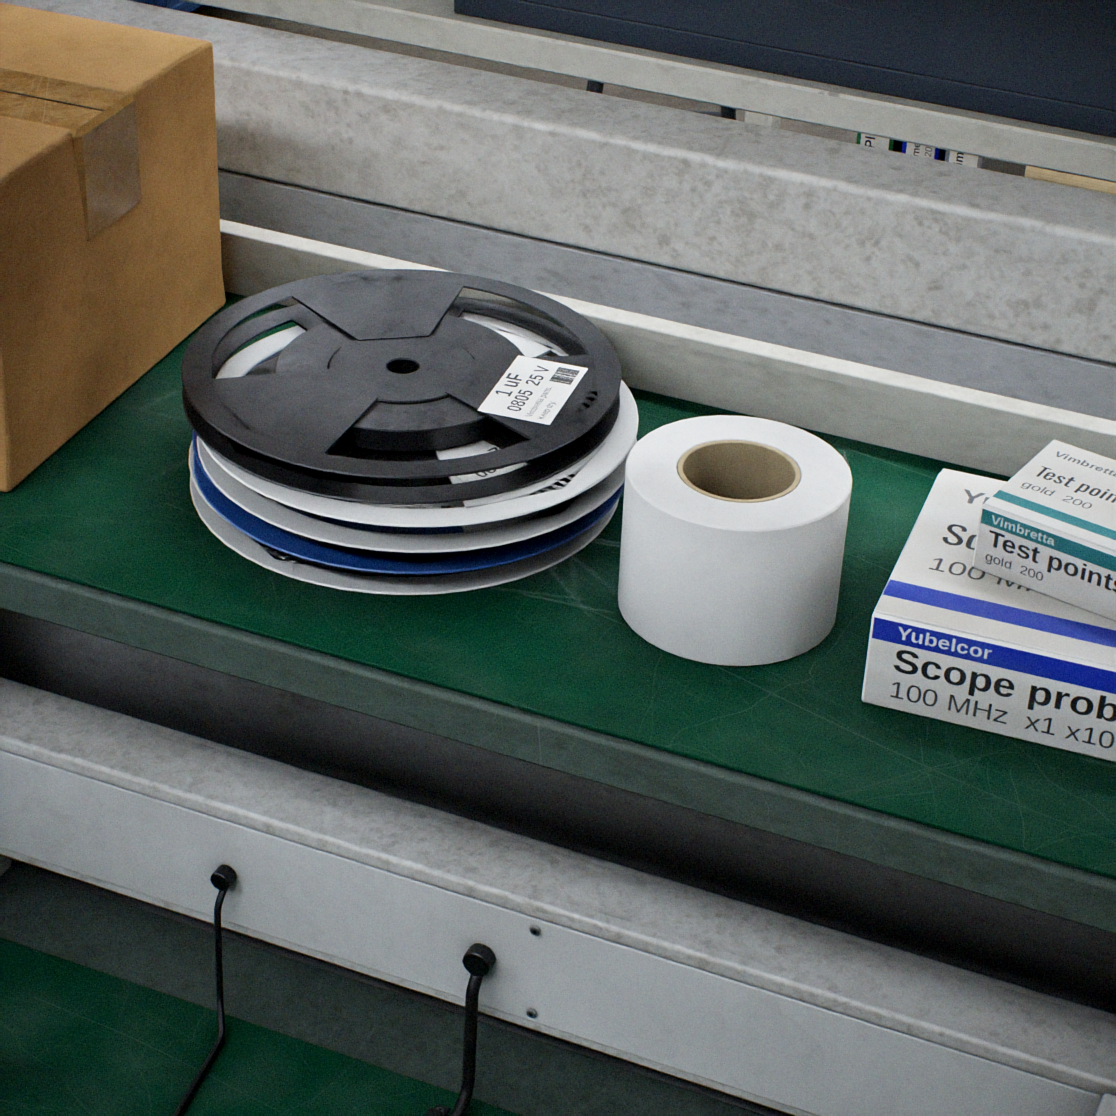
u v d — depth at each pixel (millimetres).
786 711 883
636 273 1149
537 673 897
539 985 1294
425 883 1292
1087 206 1074
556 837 1345
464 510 920
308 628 916
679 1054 1278
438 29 1243
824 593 907
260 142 1197
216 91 1193
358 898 1316
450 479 940
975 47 1145
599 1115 1344
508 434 967
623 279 1153
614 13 1211
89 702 1441
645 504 890
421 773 1362
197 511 982
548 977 1288
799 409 1058
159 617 925
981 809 839
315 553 935
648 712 879
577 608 934
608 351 1006
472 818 1364
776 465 924
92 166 990
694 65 1198
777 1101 1266
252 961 1438
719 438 928
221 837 1336
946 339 1101
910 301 1099
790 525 877
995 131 1151
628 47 1216
